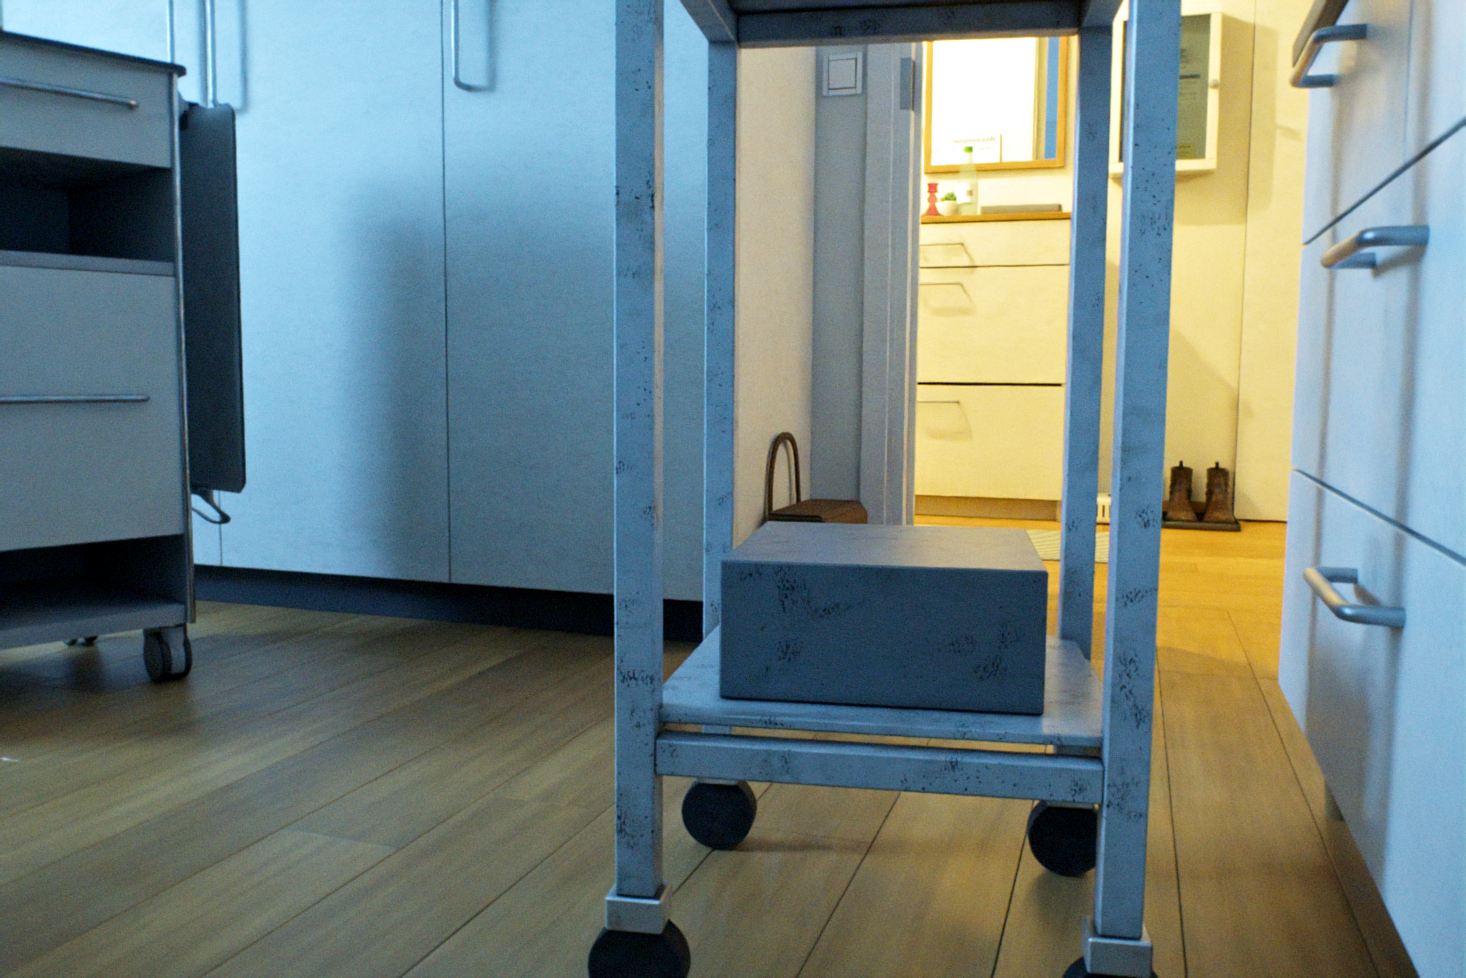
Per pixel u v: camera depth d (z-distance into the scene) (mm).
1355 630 861
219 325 1786
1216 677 1785
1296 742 1465
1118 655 740
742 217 1954
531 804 1239
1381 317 813
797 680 832
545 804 1239
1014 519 3768
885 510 2394
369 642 1979
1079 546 1034
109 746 1414
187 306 1853
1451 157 644
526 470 2002
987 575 801
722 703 832
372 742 1442
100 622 1609
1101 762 763
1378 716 773
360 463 2109
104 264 1580
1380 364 811
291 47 2078
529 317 1975
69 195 1887
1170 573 2740
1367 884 1050
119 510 1618
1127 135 720
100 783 1286
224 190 1748
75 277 1554
